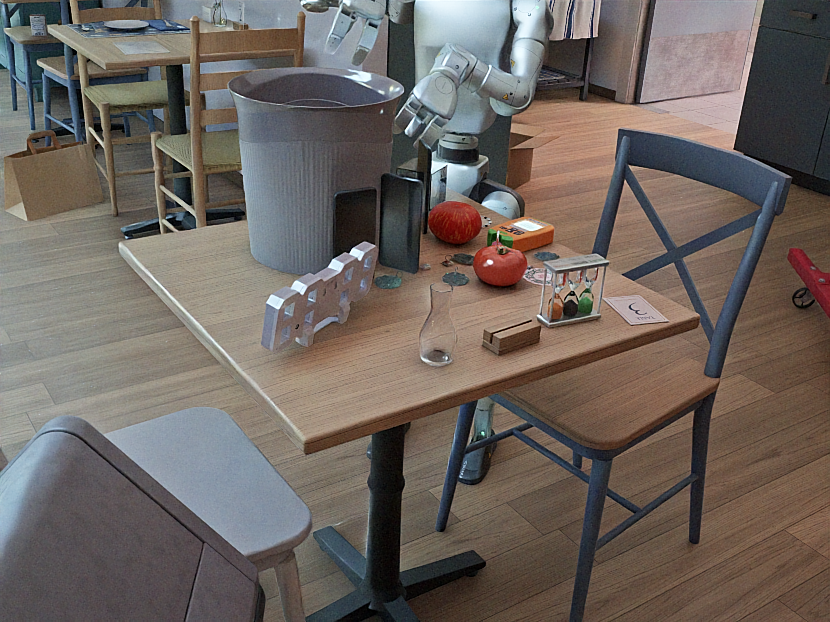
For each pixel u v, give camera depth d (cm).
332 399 117.0
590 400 174.3
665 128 540.2
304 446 109.4
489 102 192.1
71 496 83.7
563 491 223.3
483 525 210.5
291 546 136.1
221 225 169.0
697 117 567.7
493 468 230.4
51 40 465.8
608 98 602.3
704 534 211.2
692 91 613.5
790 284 342.4
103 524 84.9
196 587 90.5
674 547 206.6
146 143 466.4
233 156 303.6
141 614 81.9
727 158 180.5
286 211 145.7
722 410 260.1
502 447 238.8
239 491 144.9
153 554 88.2
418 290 147.5
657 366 187.4
